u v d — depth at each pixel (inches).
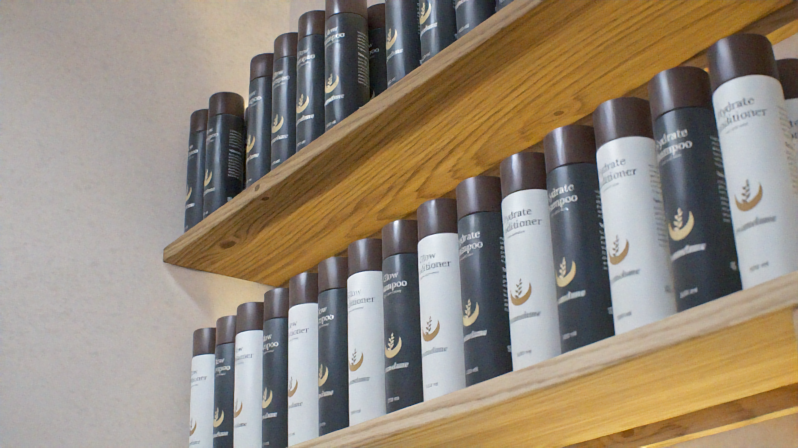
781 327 28.44
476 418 36.97
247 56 67.73
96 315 55.89
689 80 32.20
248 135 54.51
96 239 57.31
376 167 49.04
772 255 28.15
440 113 44.57
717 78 30.89
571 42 39.77
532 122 45.47
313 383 45.89
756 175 29.08
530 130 46.13
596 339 32.91
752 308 27.68
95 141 59.17
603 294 33.50
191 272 60.26
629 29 39.01
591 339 32.93
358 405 41.90
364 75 49.29
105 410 54.47
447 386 38.14
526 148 47.68
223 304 60.86
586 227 34.31
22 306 53.52
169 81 63.50
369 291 43.44
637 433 39.17
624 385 33.50
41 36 59.13
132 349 56.53
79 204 57.34
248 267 60.14
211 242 56.65
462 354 38.63
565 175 35.17
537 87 42.79
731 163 29.83
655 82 32.80
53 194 56.58
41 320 53.92
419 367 40.40
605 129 34.08
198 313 59.69
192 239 56.50
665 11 37.95
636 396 34.91
